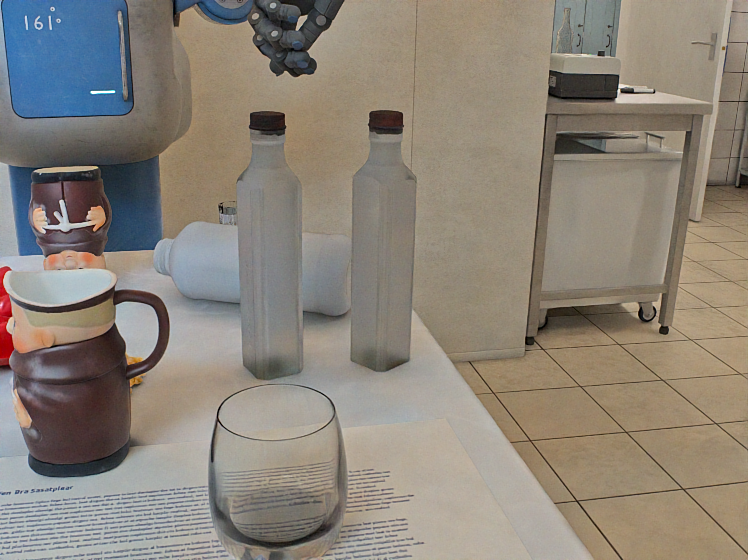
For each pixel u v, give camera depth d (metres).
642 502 1.989
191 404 0.653
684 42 4.594
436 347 0.774
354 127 2.408
